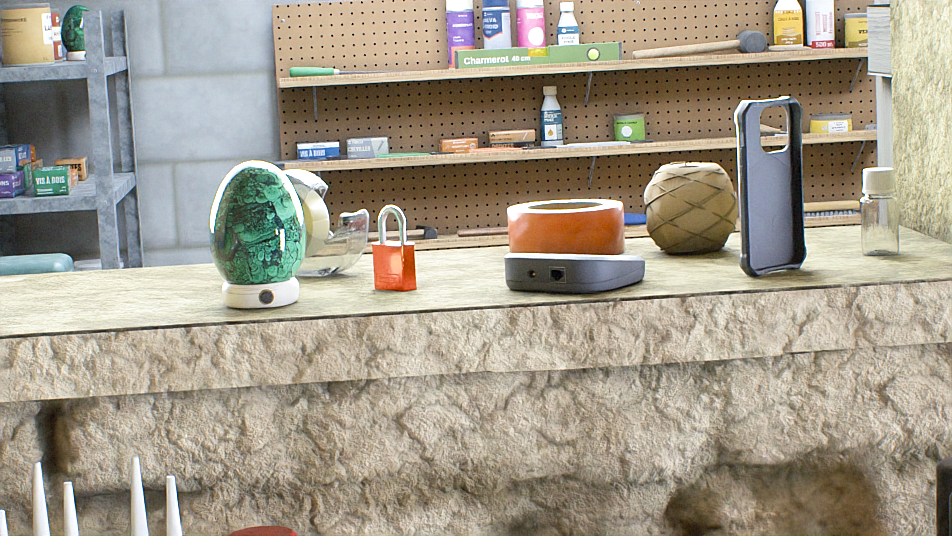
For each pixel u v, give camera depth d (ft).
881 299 5.725
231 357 5.604
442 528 5.782
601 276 5.759
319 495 5.767
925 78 6.595
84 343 5.568
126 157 16.148
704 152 16.461
